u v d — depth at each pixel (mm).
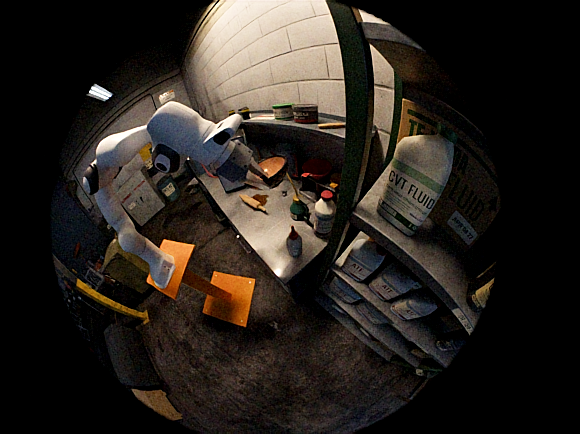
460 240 129
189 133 200
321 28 154
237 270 1556
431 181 117
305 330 1044
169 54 784
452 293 90
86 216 1179
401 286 268
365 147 169
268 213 789
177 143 204
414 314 228
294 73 480
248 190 951
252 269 1541
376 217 253
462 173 85
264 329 1104
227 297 1264
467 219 99
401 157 149
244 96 898
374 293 407
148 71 795
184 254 710
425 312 184
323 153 768
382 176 331
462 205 108
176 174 2911
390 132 375
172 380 551
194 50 648
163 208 2721
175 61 1050
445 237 168
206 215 2236
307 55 340
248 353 943
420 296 217
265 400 536
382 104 316
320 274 634
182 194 2879
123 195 1800
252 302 1301
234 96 987
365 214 263
